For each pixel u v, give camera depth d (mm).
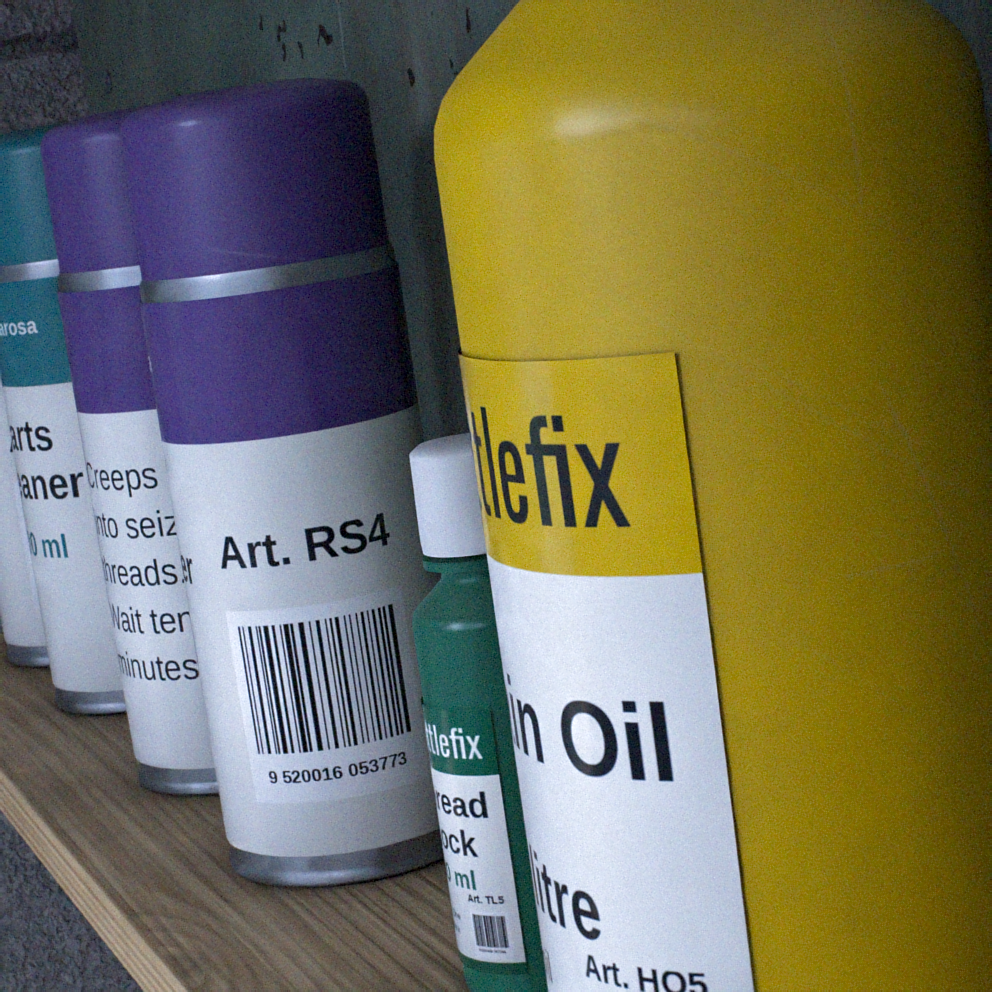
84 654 815
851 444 336
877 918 346
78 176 677
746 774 343
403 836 603
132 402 682
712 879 347
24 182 789
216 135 574
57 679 829
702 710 343
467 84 354
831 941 346
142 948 584
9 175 790
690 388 335
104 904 623
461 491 490
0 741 803
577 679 353
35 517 816
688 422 336
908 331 338
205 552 598
